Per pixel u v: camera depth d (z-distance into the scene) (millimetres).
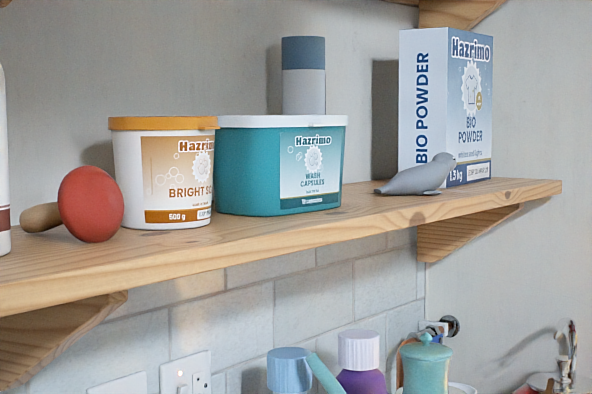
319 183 958
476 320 1517
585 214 1388
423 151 1245
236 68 1119
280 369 1033
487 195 1152
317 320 1296
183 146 805
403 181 1122
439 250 1459
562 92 1394
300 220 883
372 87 1383
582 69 1372
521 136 1441
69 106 910
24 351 776
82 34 919
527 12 1418
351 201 1065
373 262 1414
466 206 1103
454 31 1232
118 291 710
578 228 1397
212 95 1085
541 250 1436
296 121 917
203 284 1091
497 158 1470
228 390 1141
